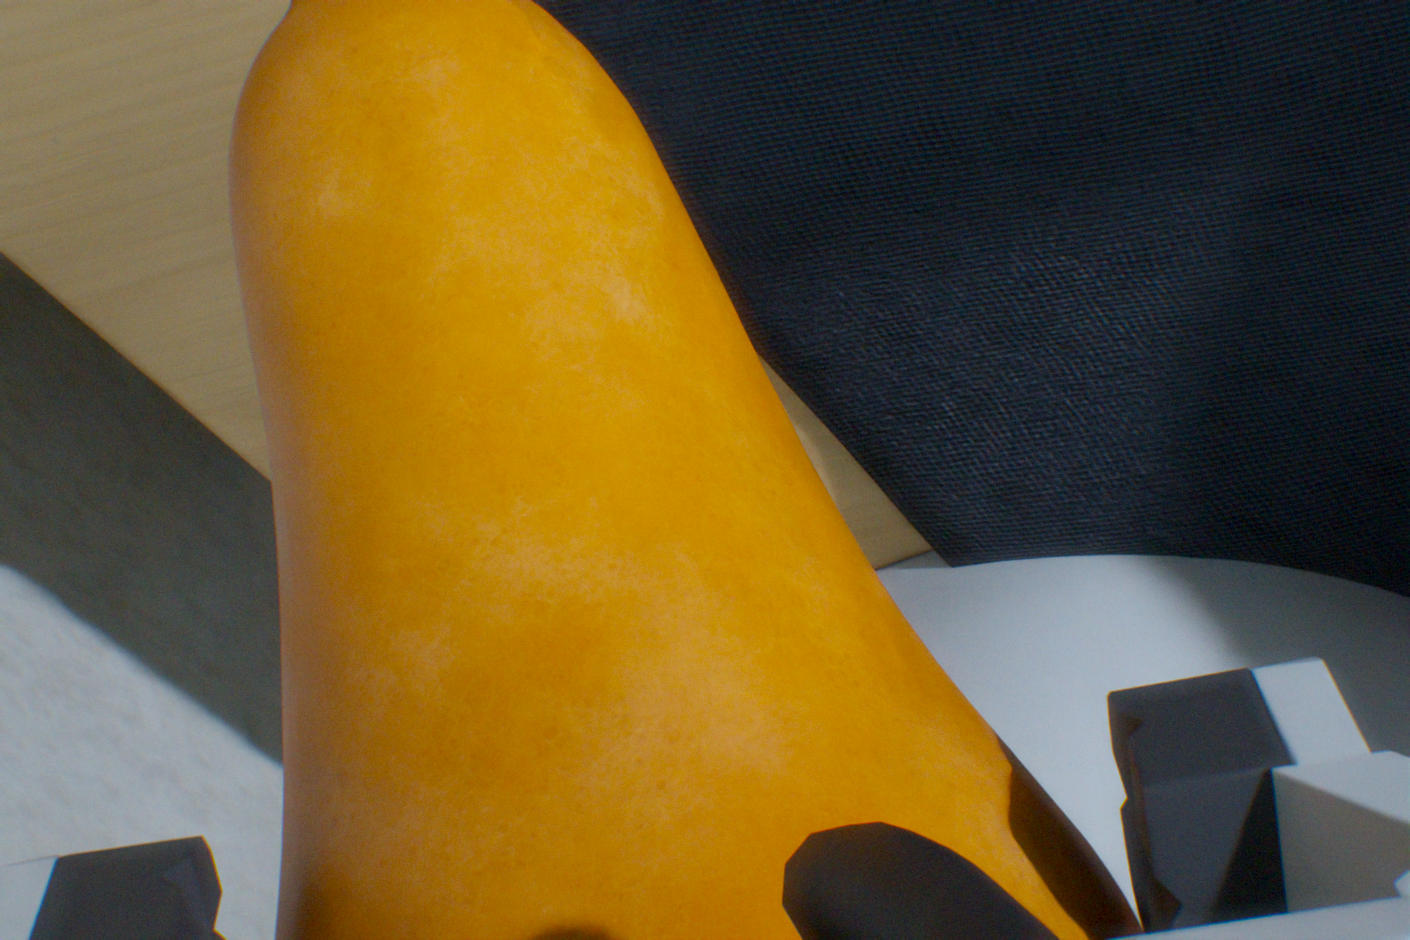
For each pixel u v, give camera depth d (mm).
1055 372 399
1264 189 365
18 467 510
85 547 521
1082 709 420
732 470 216
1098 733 419
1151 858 200
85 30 352
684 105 357
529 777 204
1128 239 375
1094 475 412
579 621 207
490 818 204
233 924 537
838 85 353
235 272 391
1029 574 429
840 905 160
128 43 354
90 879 209
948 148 362
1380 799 191
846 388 405
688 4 342
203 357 408
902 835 161
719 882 199
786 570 213
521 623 208
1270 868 200
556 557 209
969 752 214
